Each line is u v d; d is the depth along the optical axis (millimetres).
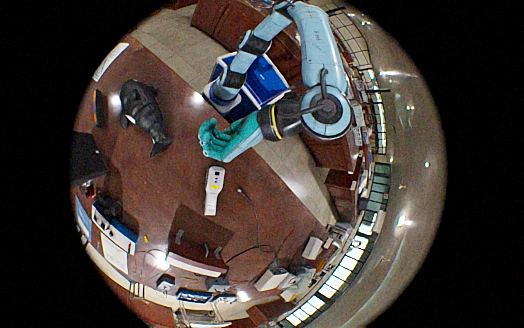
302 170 2171
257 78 1024
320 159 2108
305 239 989
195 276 450
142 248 291
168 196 383
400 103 1719
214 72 693
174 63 788
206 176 454
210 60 1029
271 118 158
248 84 1173
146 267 279
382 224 3119
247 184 572
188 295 403
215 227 506
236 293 635
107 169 190
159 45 506
